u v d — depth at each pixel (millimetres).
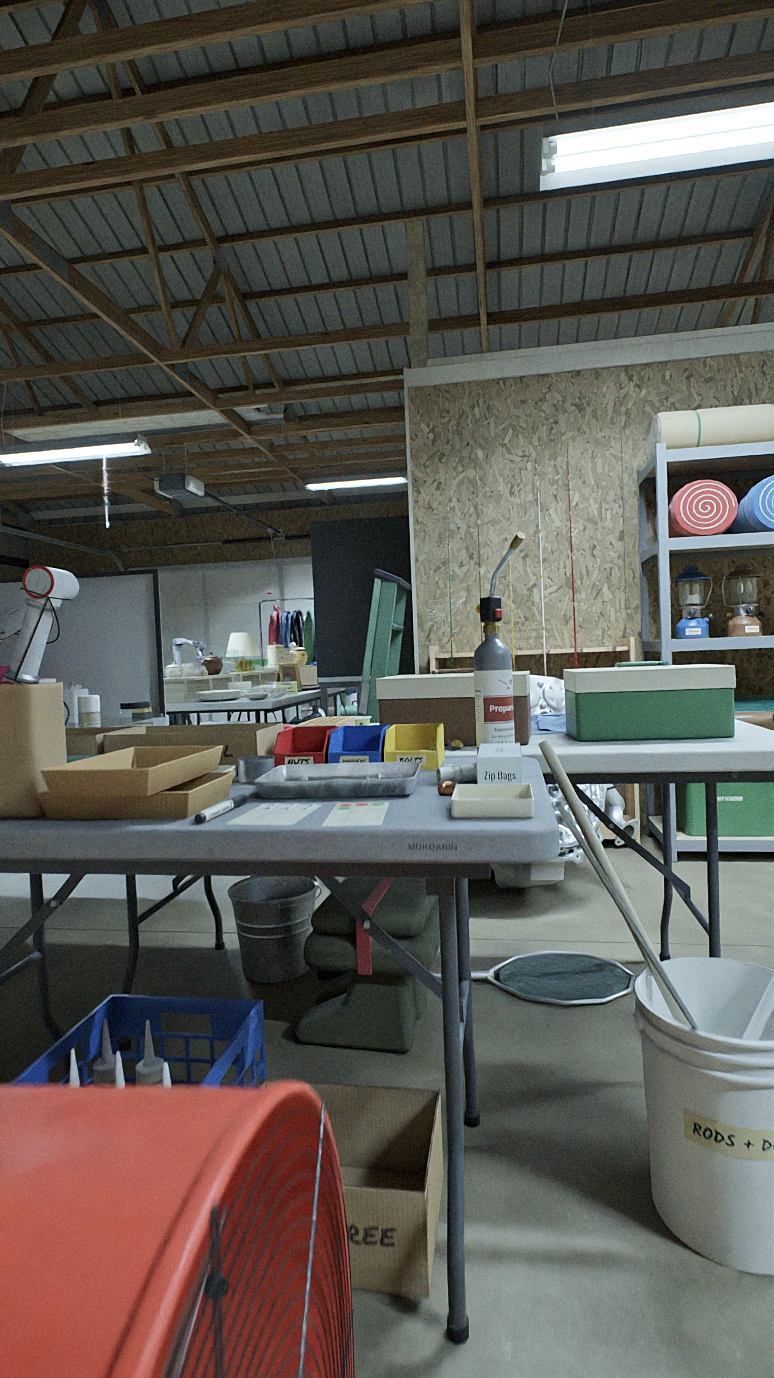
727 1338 970
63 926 2618
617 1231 1154
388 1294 1057
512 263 6600
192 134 5545
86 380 8290
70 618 3542
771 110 2193
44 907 1311
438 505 3655
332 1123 1321
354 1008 1705
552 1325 999
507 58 2654
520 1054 1671
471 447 3617
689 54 4972
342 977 1932
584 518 3543
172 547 10771
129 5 4742
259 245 6504
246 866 969
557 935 2354
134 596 3482
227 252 6582
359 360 7921
